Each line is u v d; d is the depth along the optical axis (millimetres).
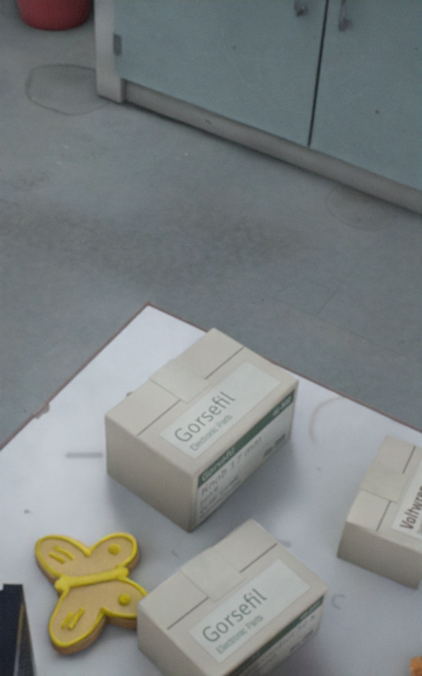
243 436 664
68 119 2391
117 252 2058
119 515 683
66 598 625
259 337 1904
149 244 2080
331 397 767
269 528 681
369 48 1977
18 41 2642
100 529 674
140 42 2276
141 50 2288
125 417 664
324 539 676
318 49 2040
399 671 610
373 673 609
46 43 2639
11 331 1887
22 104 2429
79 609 618
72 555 645
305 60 2072
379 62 1983
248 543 612
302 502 697
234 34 2128
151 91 2397
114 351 791
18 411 1751
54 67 2555
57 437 728
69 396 756
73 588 630
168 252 2065
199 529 678
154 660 602
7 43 2632
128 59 2324
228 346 714
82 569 640
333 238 2119
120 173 2247
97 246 2068
